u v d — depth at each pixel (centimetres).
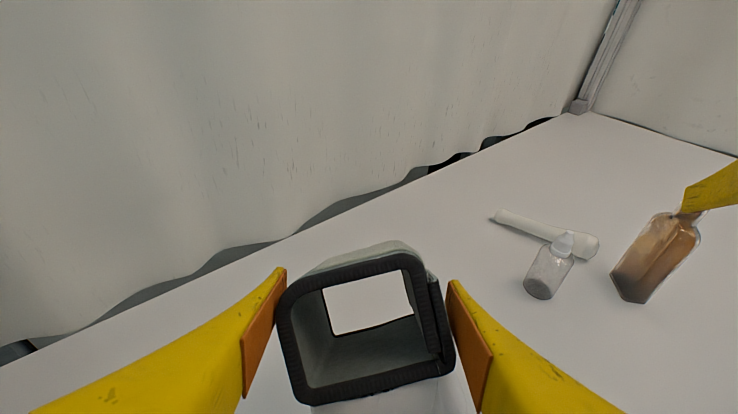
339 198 46.0
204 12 24.0
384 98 40.3
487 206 46.9
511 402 8.3
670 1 63.3
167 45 24.5
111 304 31.0
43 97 21.5
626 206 48.8
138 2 22.4
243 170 32.5
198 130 28.9
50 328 28.1
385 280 35.5
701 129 66.0
